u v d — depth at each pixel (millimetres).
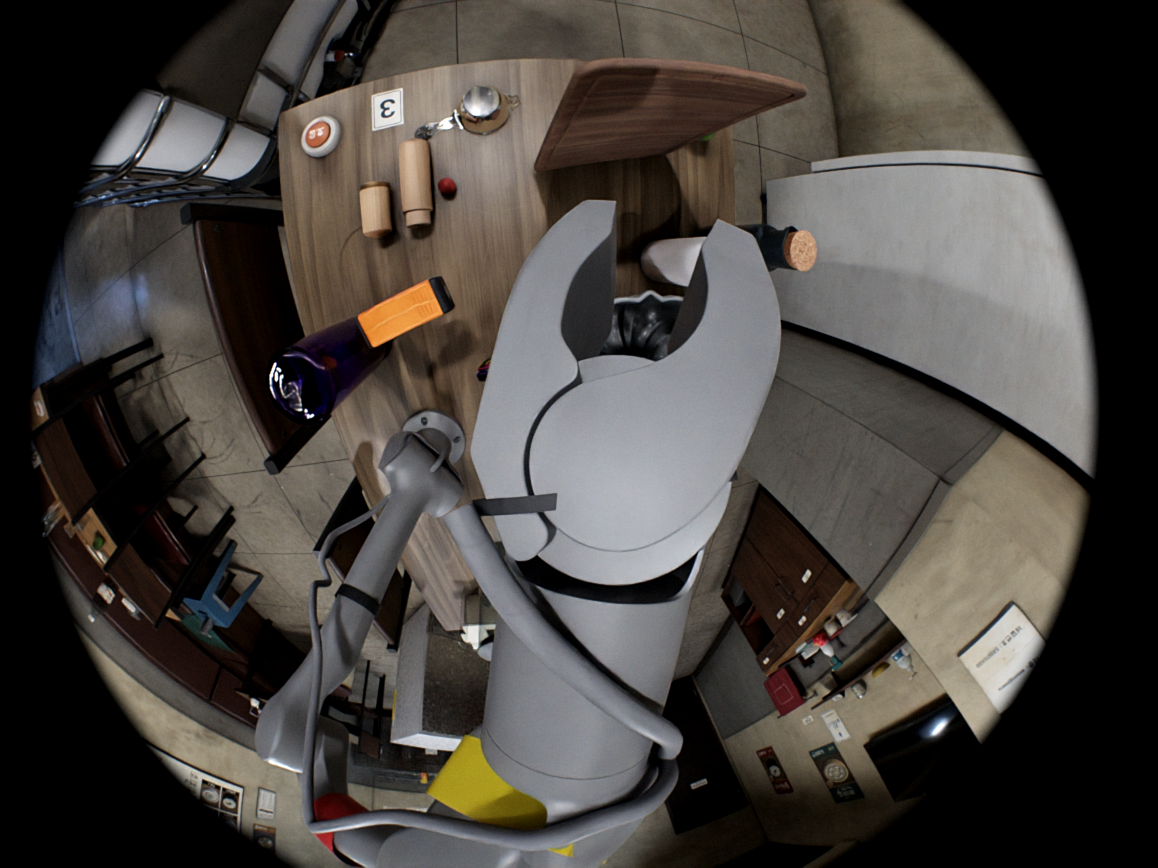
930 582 290
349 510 515
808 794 1032
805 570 1333
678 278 357
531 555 71
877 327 700
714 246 92
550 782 59
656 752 2604
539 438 78
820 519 577
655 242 406
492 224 390
